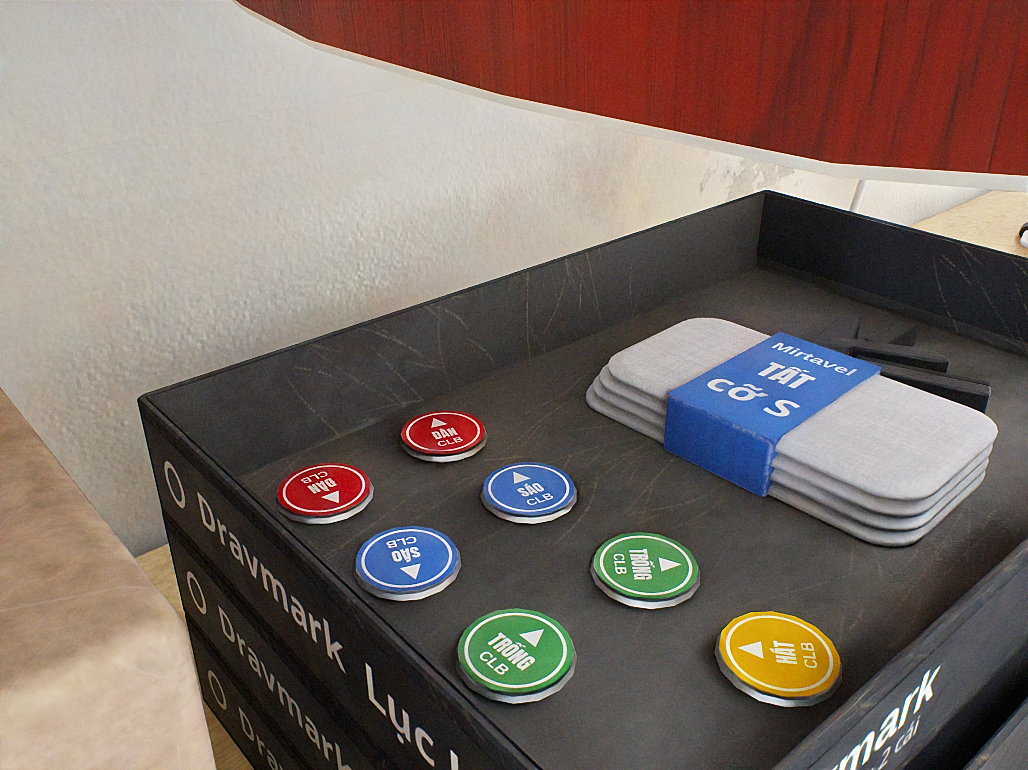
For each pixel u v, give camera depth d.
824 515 0.350
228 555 0.314
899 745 0.249
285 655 0.302
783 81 0.125
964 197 1.056
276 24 0.223
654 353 0.418
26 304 0.436
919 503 0.332
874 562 0.333
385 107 0.522
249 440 0.378
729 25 0.128
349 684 0.264
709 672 0.287
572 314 0.480
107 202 0.442
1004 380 0.449
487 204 0.597
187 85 0.447
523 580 0.324
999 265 0.463
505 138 0.586
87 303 0.454
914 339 0.476
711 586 0.322
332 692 0.278
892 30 0.112
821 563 0.332
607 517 0.356
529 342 0.466
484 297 0.434
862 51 0.115
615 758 0.260
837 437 0.356
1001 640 0.281
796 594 0.318
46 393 0.457
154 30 0.428
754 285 0.552
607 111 0.151
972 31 0.105
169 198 0.461
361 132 0.517
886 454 0.346
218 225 0.483
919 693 0.243
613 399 0.412
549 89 0.160
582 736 0.267
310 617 0.271
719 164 0.740
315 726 0.301
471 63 0.173
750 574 0.327
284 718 0.325
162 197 0.458
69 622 0.076
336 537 0.346
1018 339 0.468
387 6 0.186
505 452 0.395
